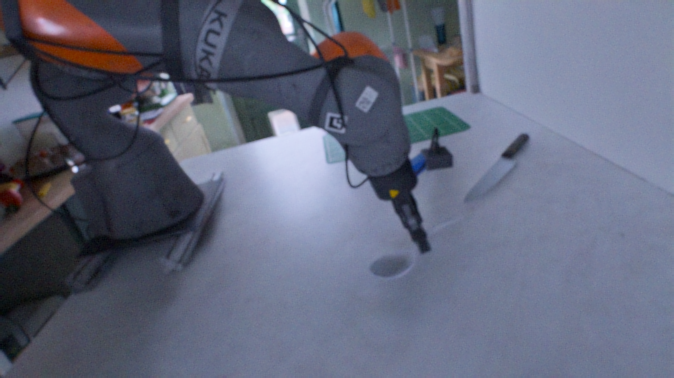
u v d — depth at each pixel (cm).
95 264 87.1
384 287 64.9
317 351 56.1
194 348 62.1
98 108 85.3
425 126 129.2
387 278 63.2
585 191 76.5
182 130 238.5
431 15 335.8
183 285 78.5
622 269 57.0
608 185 76.6
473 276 62.5
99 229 96.9
